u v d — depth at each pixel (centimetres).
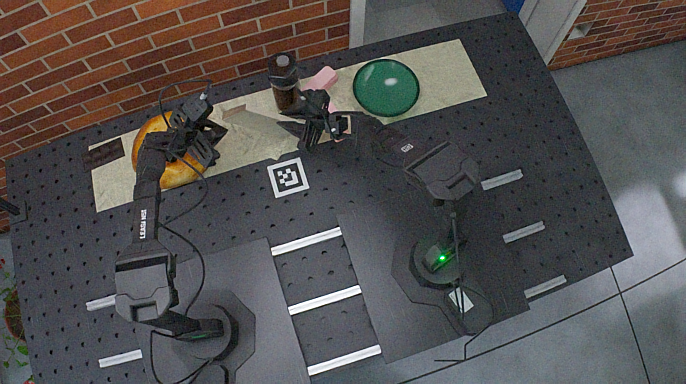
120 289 75.5
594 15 195.7
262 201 129.5
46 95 136.4
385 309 118.5
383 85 139.6
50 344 116.3
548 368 192.5
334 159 133.4
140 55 137.4
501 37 146.7
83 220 127.3
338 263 124.6
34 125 147.2
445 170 83.5
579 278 123.4
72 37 119.5
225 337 108.1
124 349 116.8
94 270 123.0
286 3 138.4
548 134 136.4
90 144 134.5
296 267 124.2
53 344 116.4
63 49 122.1
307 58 168.1
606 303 200.9
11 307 179.3
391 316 118.0
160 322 79.7
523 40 146.6
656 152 224.4
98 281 122.1
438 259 104.4
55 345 116.3
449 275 112.9
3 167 161.3
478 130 136.5
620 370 191.2
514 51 145.2
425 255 106.4
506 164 133.4
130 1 116.5
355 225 125.0
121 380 114.2
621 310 199.8
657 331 196.2
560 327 198.0
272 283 120.2
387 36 242.3
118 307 74.1
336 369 116.4
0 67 117.1
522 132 136.5
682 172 221.1
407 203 126.9
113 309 119.9
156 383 111.9
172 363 113.6
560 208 129.5
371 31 243.2
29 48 116.0
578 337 196.4
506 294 119.6
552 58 225.1
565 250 125.8
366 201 129.8
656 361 191.8
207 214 128.3
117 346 116.9
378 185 131.2
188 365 112.7
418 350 115.4
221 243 125.9
